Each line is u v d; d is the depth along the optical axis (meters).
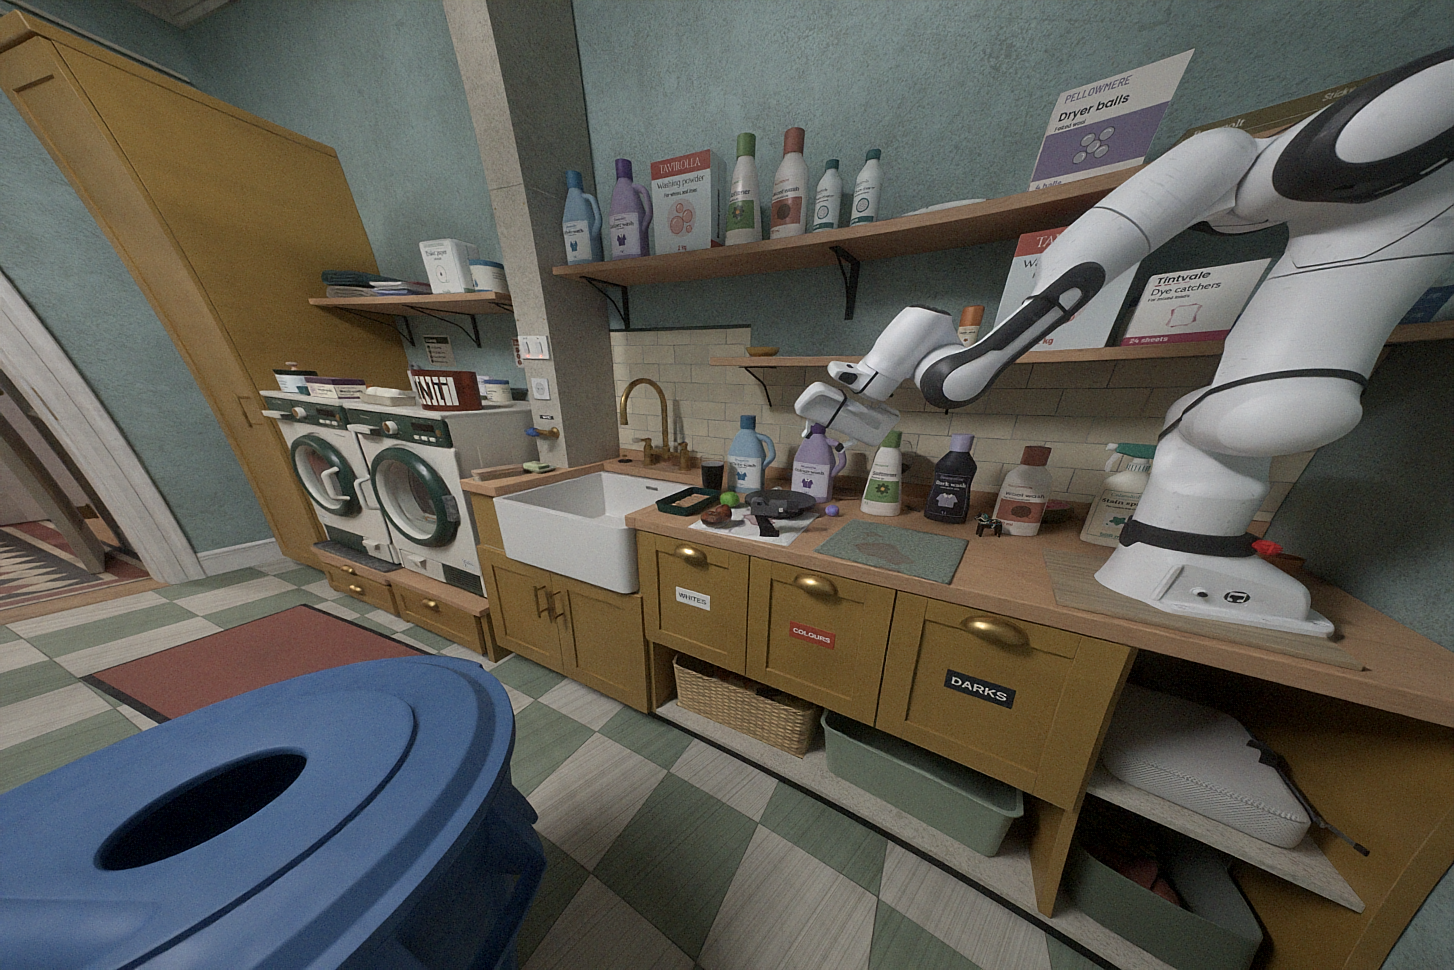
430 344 2.392
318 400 1.872
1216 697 1.080
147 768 0.657
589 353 1.728
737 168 1.192
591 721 1.565
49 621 2.279
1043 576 0.882
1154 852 1.122
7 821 0.623
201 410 2.526
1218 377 0.677
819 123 1.244
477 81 1.377
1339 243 0.611
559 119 1.485
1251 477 0.715
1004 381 1.204
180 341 2.235
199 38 2.384
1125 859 1.079
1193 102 0.966
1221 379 0.672
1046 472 1.036
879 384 0.805
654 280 1.569
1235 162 0.612
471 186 1.906
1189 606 0.751
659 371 1.734
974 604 0.825
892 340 0.770
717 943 1.018
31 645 2.113
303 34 2.067
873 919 1.063
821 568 0.959
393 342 2.478
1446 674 0.665
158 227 1.898
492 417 1.668
